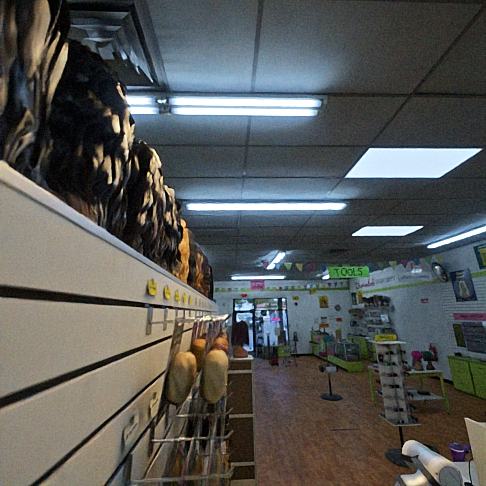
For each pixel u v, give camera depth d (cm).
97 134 45.7
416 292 830.3
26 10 26.6
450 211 428.4
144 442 46.4
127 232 70.2
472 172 306.5
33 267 20.6
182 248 132.4
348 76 176.2
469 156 273.6
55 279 23.2
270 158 268.3
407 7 137.3
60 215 24.1
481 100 200.9
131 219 72.2
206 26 143.9
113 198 58.5
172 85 180.6
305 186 331.3
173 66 166.8
